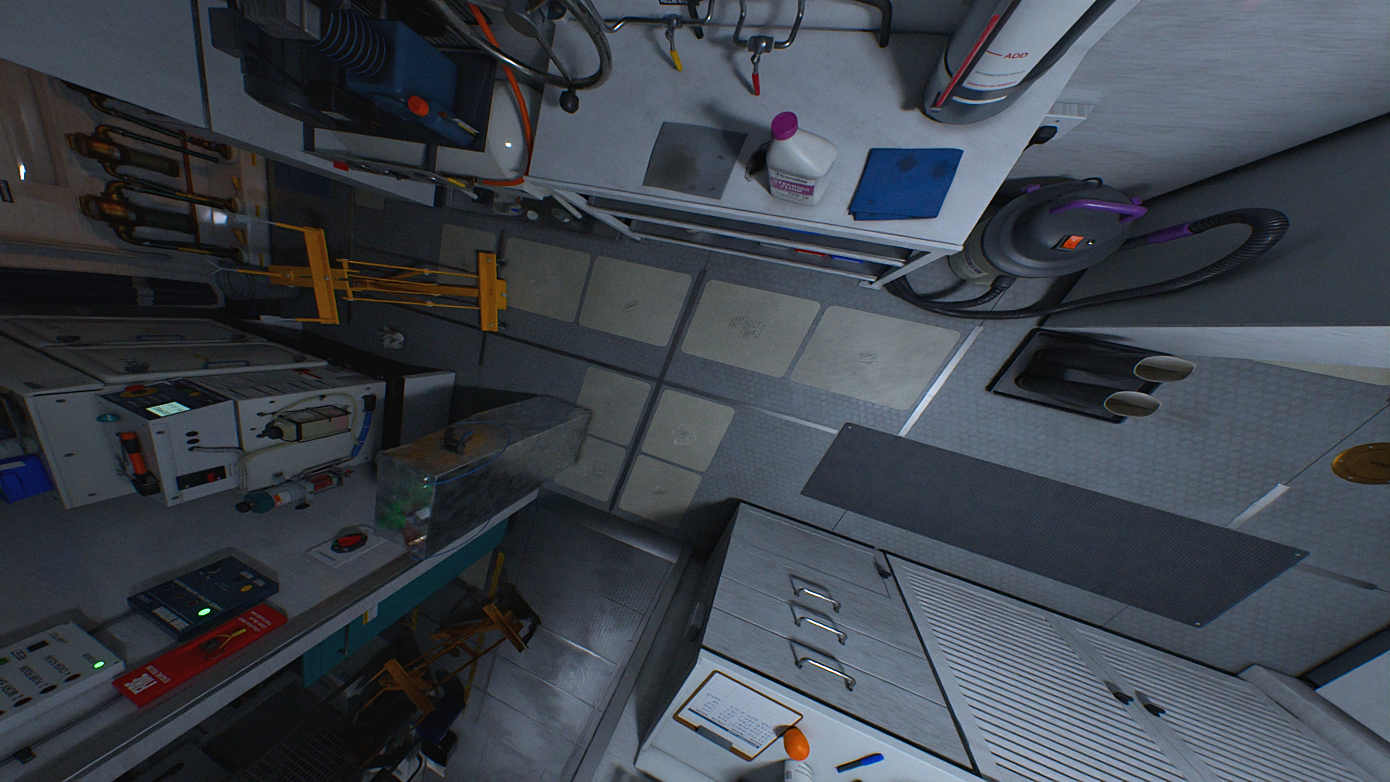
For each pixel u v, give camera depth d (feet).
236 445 4.123
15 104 4.873
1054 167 2.923
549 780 9.313
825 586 3.828
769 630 3.120
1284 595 3.733
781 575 3.840
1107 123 2.334
